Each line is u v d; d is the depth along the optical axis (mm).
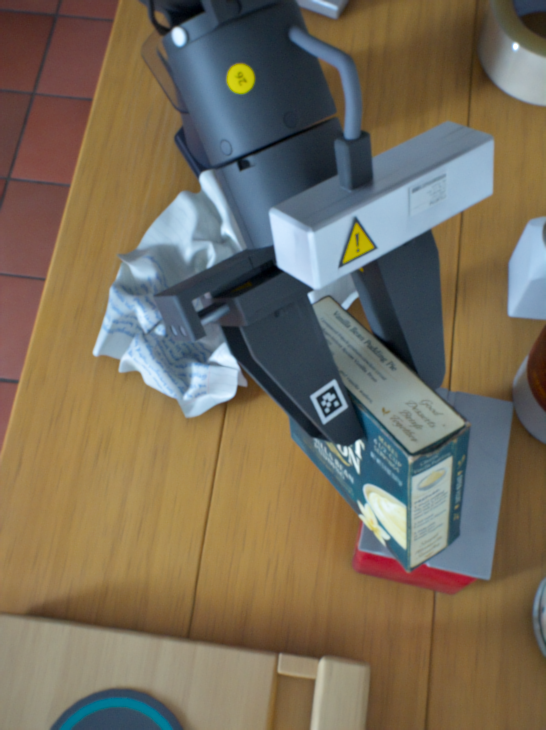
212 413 573
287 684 503
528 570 532
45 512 551
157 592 532
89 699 489
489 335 589
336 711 447
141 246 618
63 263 616
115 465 561
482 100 660
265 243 347
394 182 294
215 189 596
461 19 689
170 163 645
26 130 1632
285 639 520
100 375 585
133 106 665
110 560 539
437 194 307
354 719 445
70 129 1631
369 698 507
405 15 692
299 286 345
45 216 1562
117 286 582
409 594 528
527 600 525
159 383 563
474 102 660
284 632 521
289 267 301
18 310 1495
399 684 509
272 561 537
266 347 348
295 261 295
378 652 516
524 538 539
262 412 573
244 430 568
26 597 532
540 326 591
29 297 1504
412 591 529
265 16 317
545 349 485
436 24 688
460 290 602
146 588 533
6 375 1451
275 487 554
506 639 517
